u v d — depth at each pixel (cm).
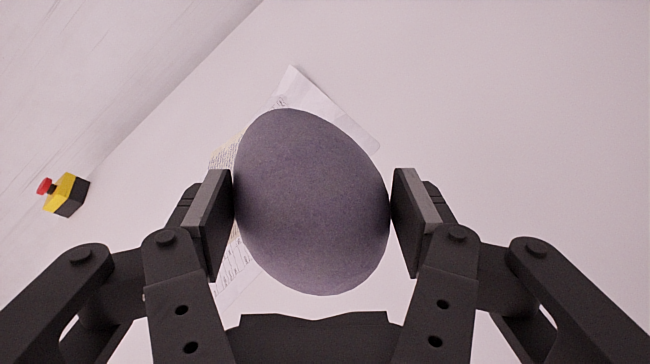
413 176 12.7
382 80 35.2
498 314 9.9
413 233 11.1
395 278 24.9
